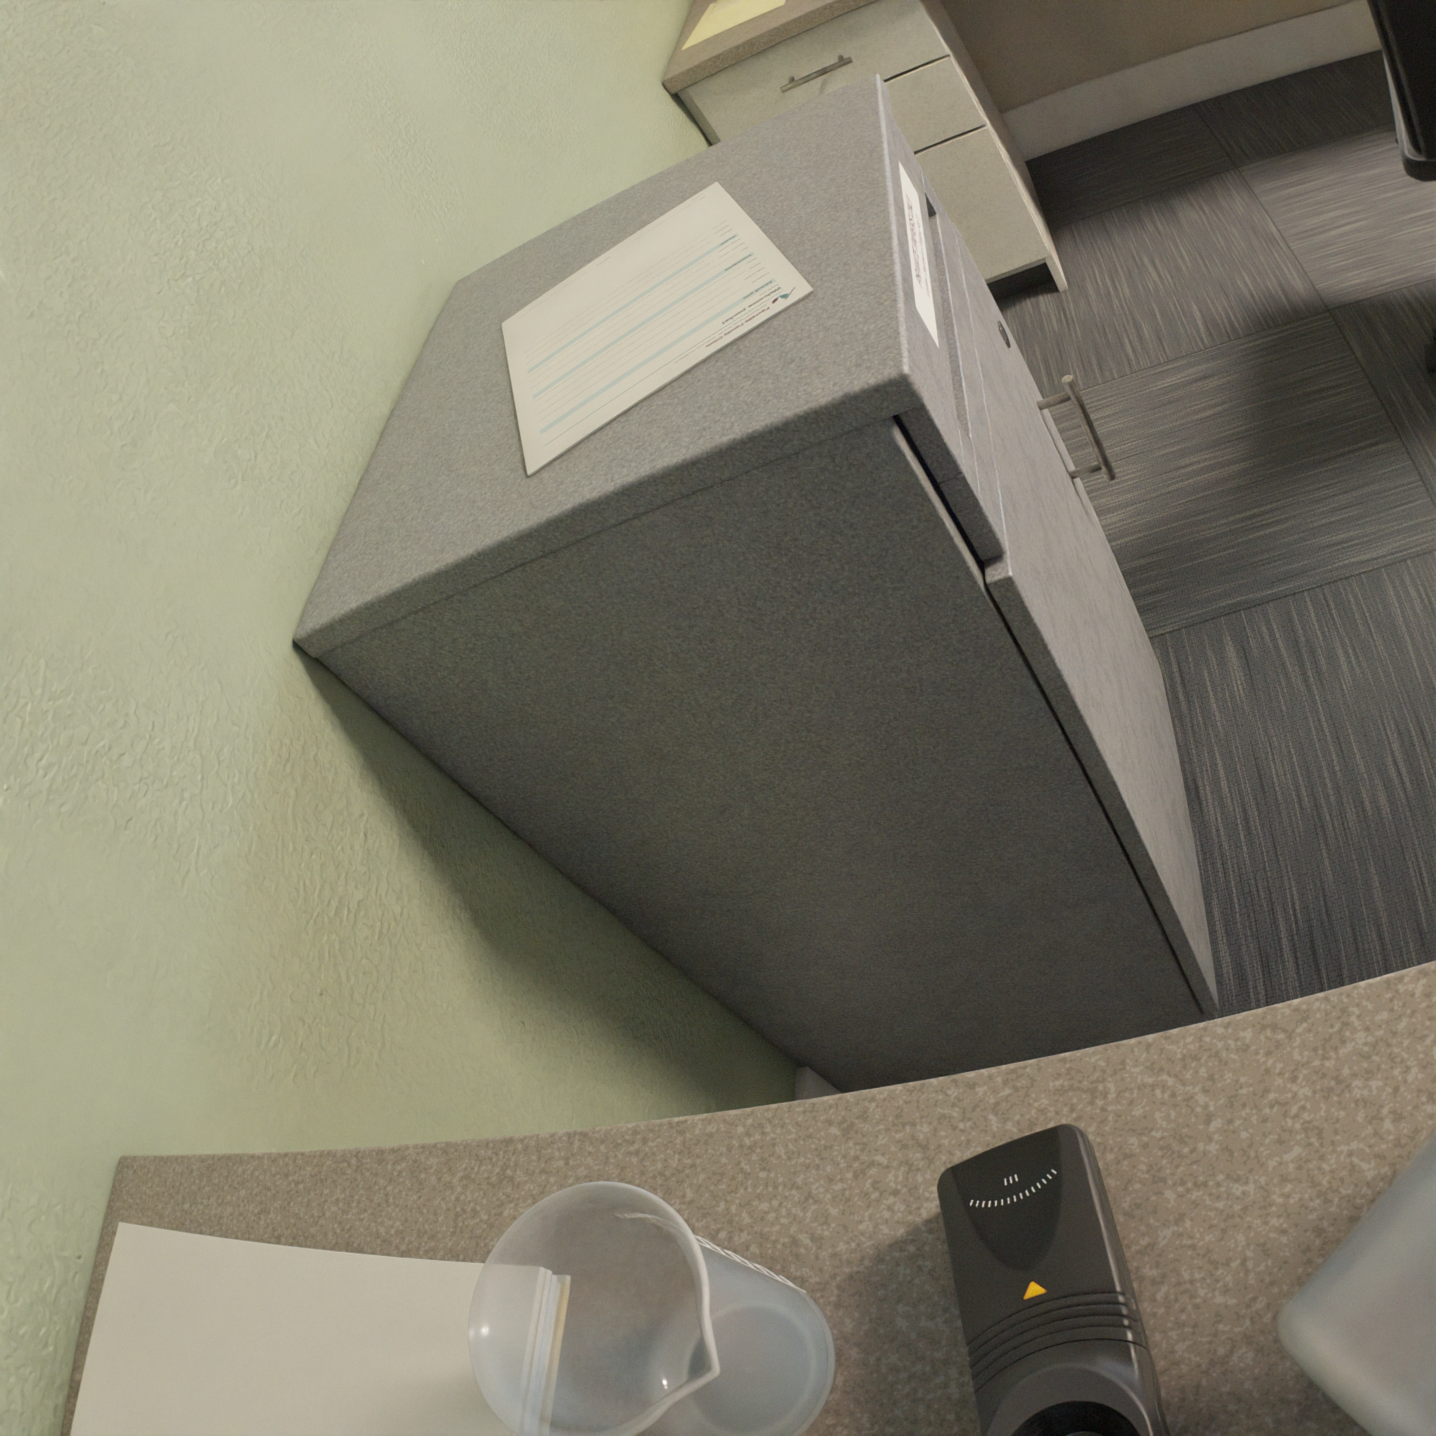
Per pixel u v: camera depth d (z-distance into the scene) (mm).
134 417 721
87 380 687
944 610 750
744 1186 378
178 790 689
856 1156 365
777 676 810
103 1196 551
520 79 1383
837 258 728
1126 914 1020
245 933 707
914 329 660
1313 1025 309
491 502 764
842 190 791
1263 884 1283
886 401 625
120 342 720
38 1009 555
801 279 729
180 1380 418
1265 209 2006
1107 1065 339
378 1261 408
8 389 625
